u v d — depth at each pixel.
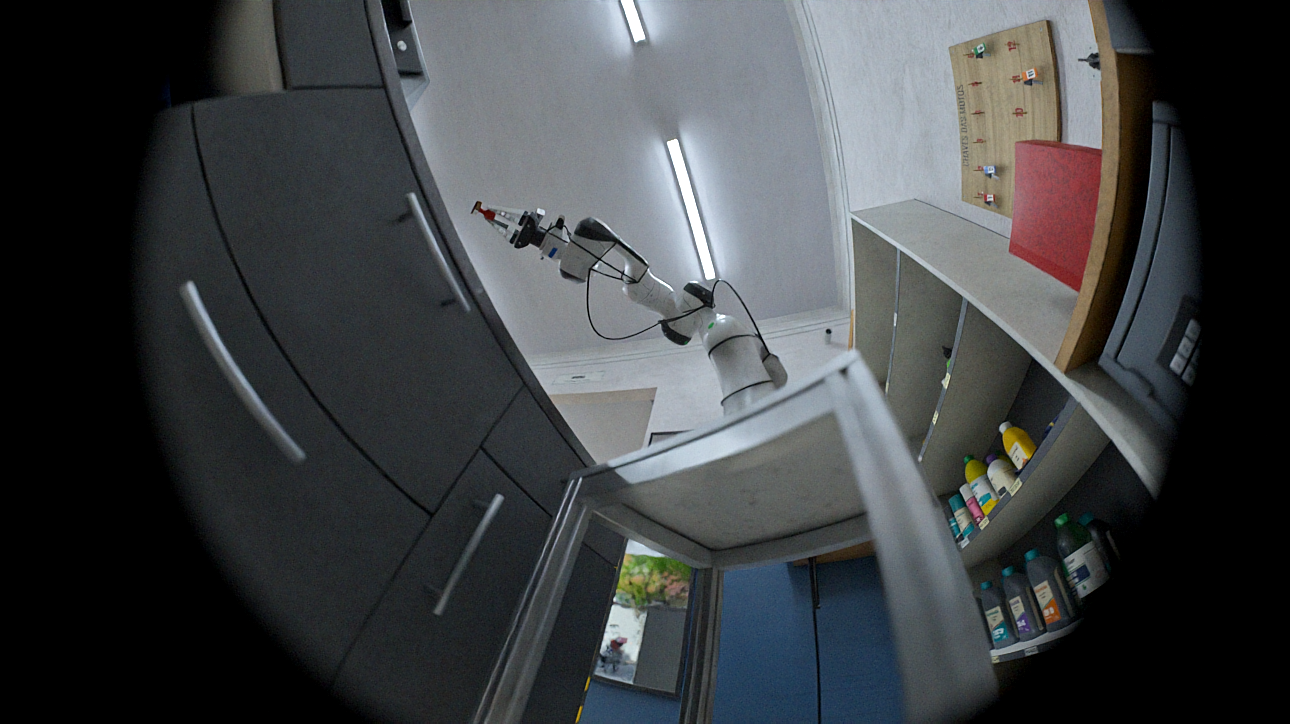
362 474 0.202
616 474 0.365
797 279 2.523
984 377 0.621
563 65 2.049
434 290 0.354
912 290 0.904
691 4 1.735
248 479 0.097
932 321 0.937
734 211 2.366
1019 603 0.252
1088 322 0.225
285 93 0.163
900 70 0.939
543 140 2.342
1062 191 0.290
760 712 0.491
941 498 0.887
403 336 0.297
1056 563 0.221
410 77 0.373
